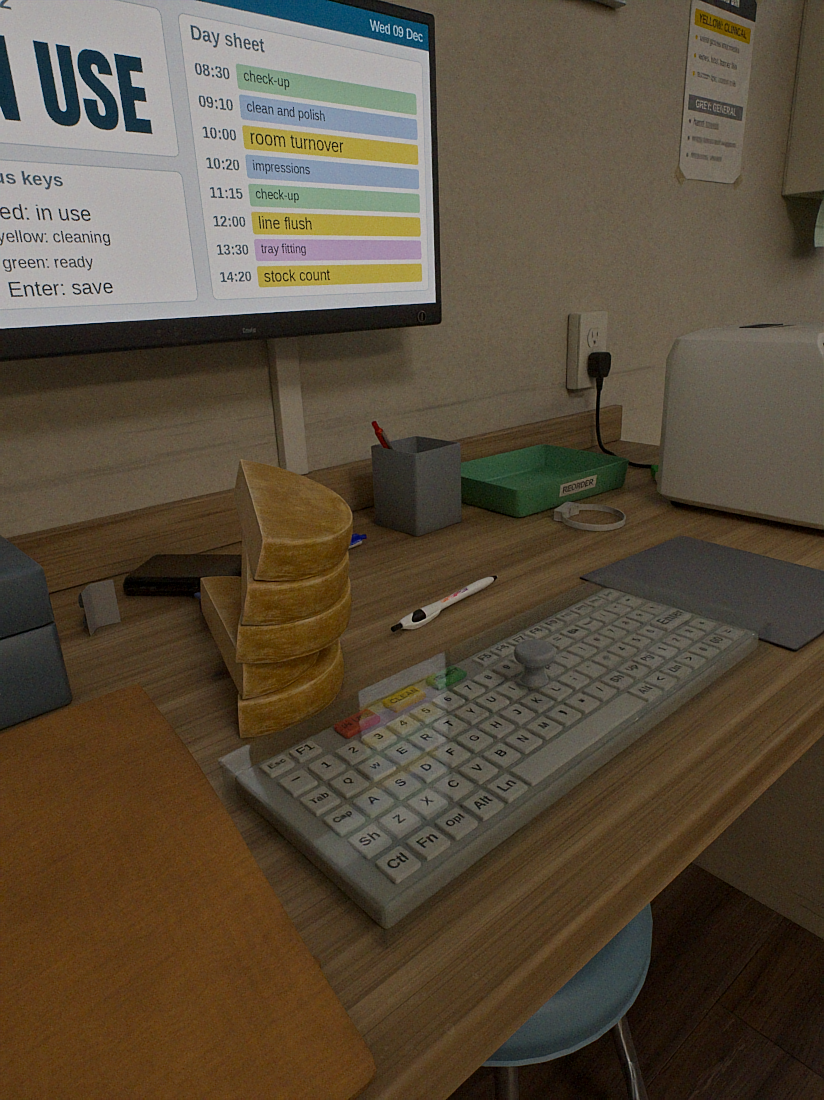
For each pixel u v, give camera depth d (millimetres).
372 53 704
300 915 326
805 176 1425
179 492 781
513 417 1100
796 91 1402
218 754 443
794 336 738
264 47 636
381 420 937
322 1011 262
